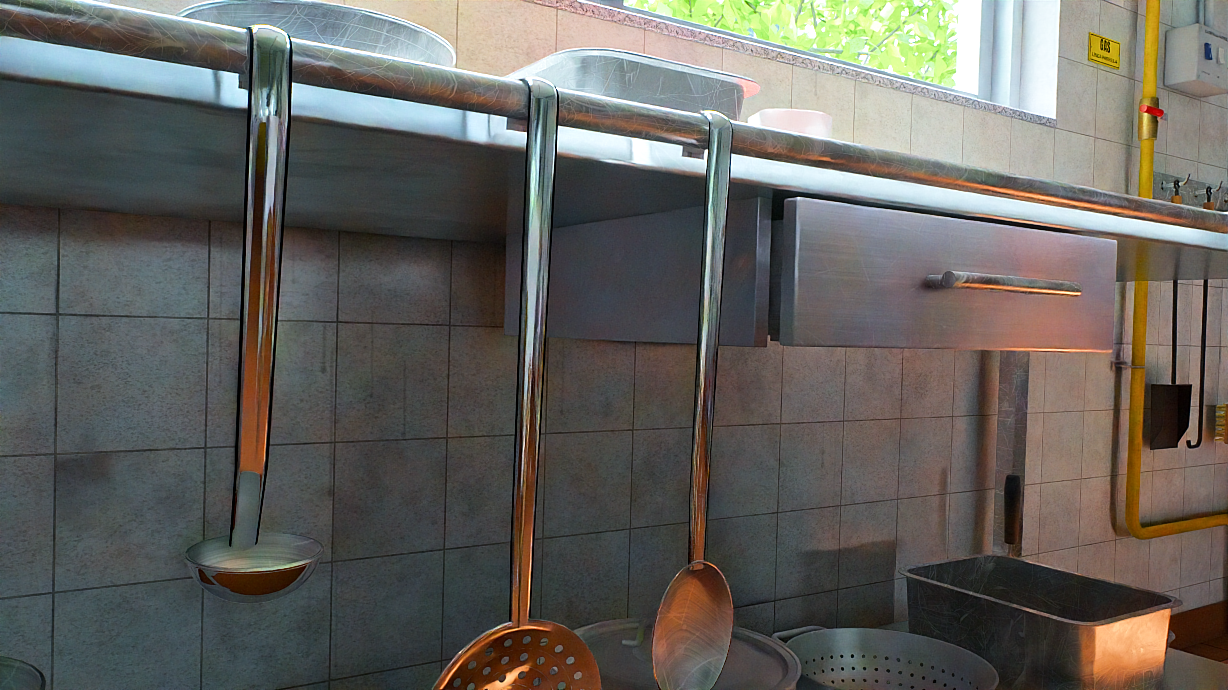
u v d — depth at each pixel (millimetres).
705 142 607
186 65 445
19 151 645
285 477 1140
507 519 1305
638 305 903
